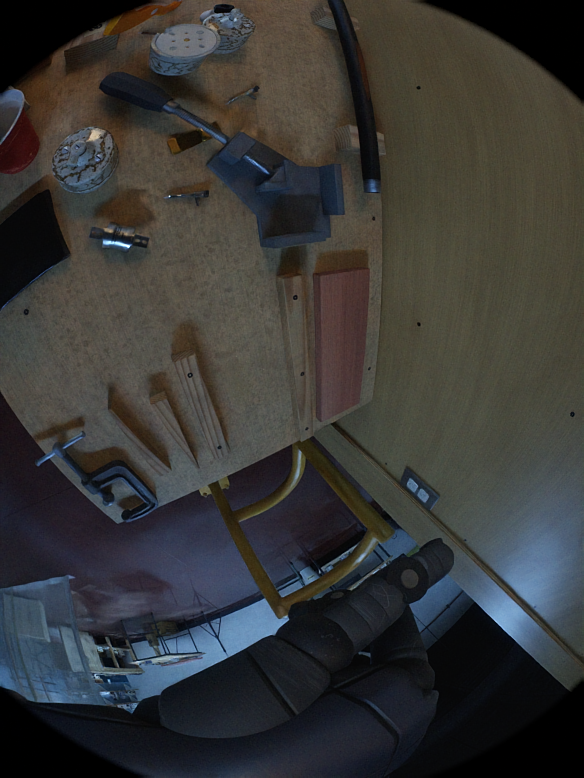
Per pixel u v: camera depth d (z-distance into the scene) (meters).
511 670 0.723
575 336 0.170
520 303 0.229
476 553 0.418
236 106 0.171
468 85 0.090
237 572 2.967
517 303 0.233
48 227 0.145
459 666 2.146
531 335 0.230
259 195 0.251
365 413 0.657
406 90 0.162
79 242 0.183
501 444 0.323
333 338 0.414
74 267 0.194
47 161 0.104
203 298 0.297
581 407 0.181
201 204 0.233
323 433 0.909
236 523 1.469
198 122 0.153
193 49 0.067
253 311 0.341
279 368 0.414
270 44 0.108
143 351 0.289
